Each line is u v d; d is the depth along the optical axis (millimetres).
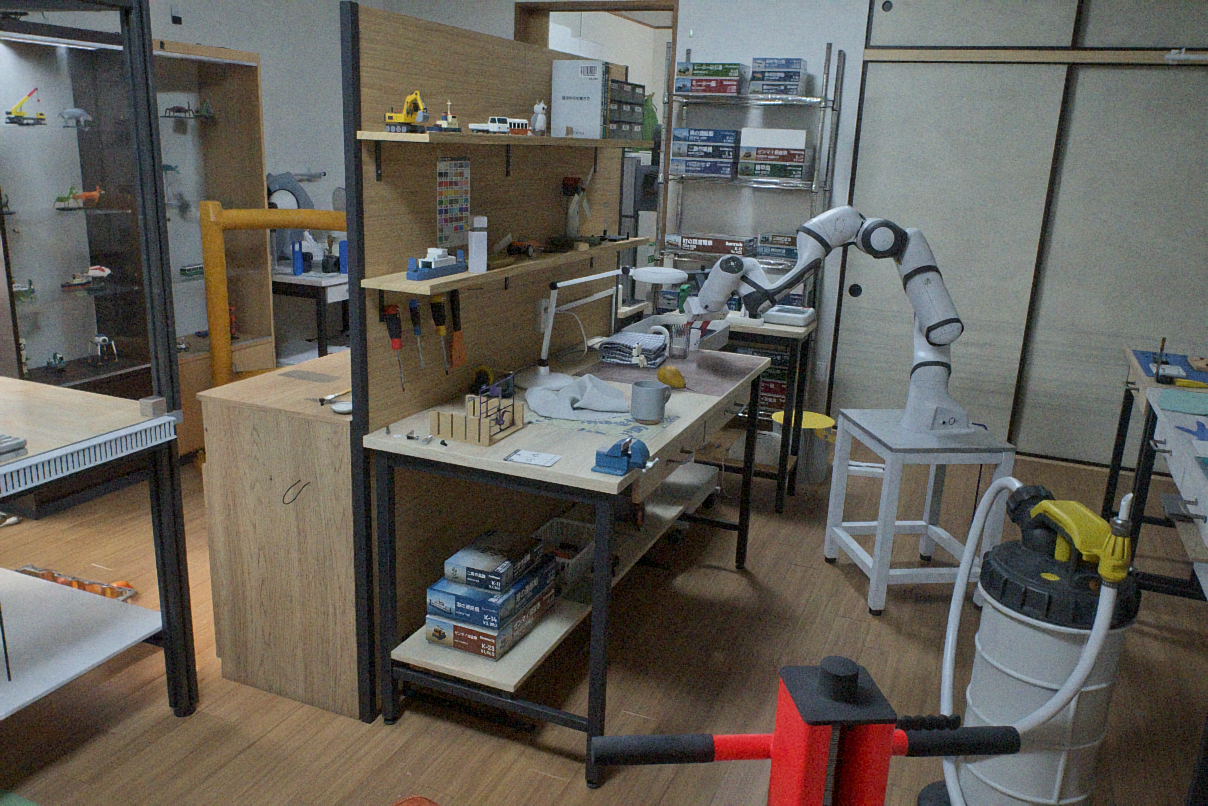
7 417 1998
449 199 2271
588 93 2622
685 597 2976
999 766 1849
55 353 3491
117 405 2114
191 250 4197
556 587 2547
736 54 4547
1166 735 2366
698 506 3726
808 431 3949
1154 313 4170
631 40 8488
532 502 2951
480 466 1980
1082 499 3984
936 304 2806
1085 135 4114
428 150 2163
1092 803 2104
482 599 2180
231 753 2147
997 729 733
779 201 4629
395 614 2213
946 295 2824
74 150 3609
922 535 3314
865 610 2942
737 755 706
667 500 3222
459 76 2237
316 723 2269
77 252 3681
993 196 4282
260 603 2323
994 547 1929
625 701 2411
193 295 4243
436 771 2117
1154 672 2656
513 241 2441
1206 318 4099
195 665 2270
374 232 2020
